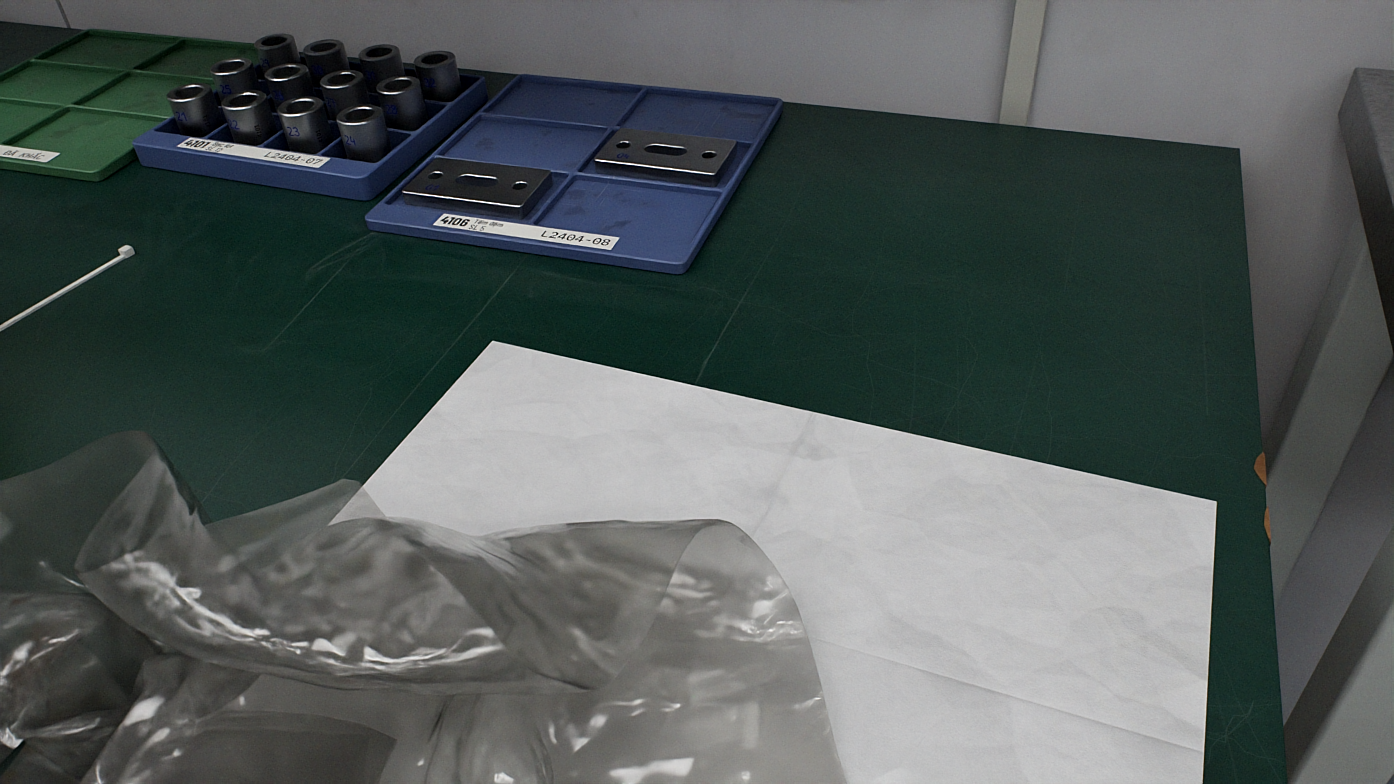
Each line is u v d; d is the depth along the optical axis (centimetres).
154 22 78.7
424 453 41.6
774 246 52.0
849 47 62.1
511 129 62.7
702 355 45.6
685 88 67.4
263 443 42.5
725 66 65.5
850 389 43.4
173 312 50.1
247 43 74.3
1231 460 39.2
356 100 62.2
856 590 35.3
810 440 41.1
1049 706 31.6
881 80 62.7
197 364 46.8
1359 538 71.6
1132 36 56.6
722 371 44.7
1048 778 29.9
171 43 76.2
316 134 59.7
